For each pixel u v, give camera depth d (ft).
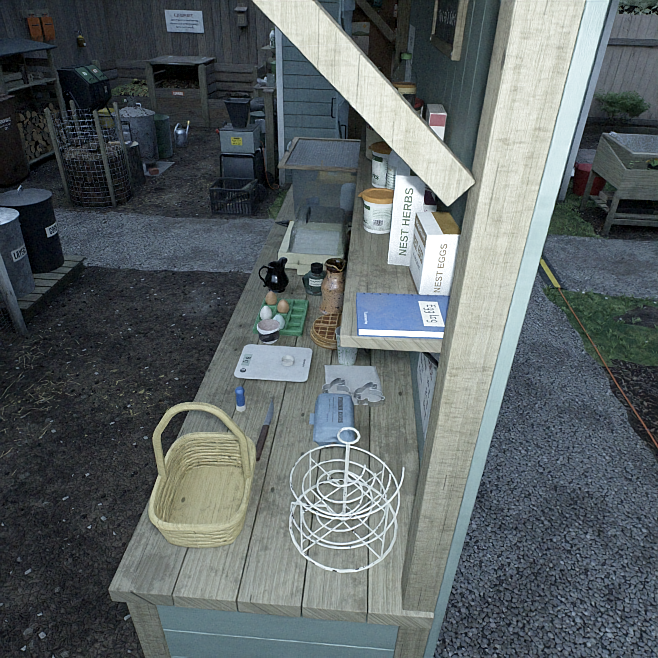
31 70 21.539
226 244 14.556
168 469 3.710
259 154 18.013
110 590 3.212
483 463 2.433
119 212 16.429
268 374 4.982
